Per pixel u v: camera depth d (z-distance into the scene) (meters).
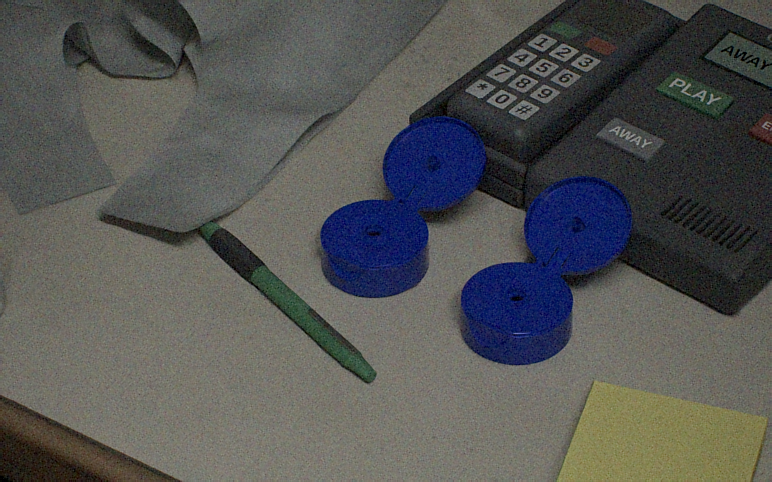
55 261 1.047
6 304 1.025
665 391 0.973
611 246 1.012
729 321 1.006
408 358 0.993
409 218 1.037
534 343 0.980
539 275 1.005
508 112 1.063
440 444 0.952
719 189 1.027
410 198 1.051
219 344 1.002
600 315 1.011
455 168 1.053
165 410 0.971
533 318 0.984
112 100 1.140
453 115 1.075
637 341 0.998
